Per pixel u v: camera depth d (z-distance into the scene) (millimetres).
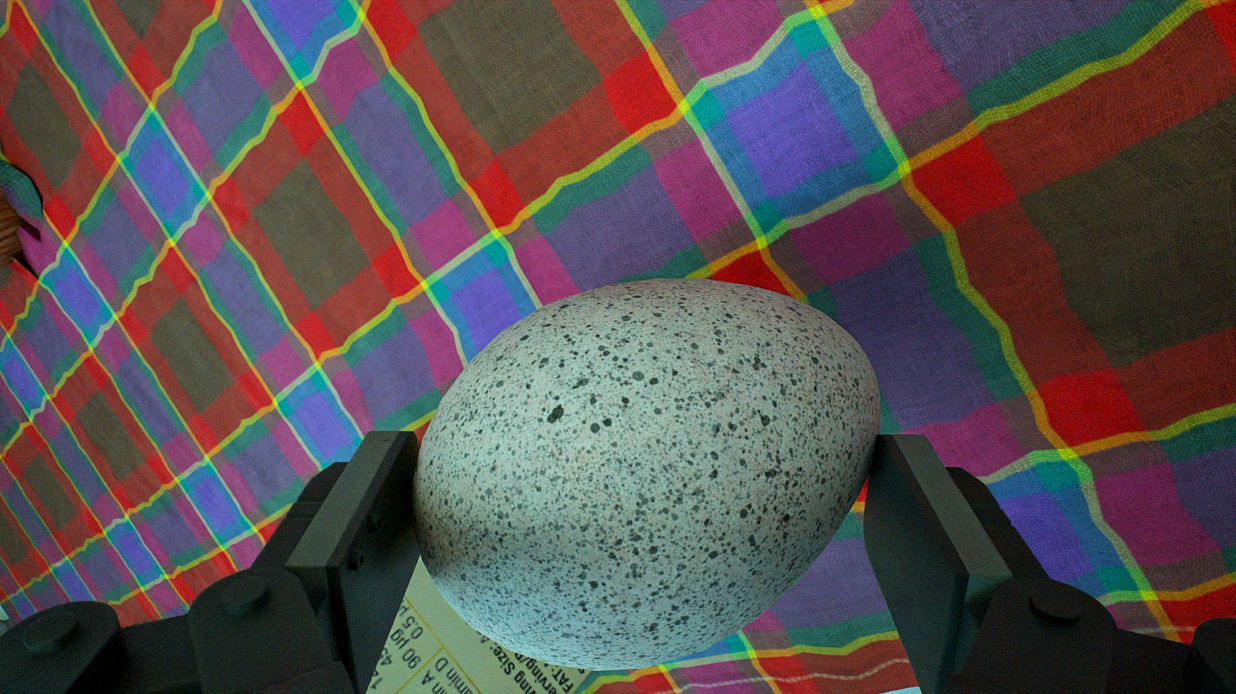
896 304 216
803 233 222
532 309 280
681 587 110
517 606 113
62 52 365
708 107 222
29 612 683
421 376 318
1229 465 190
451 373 308
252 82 310
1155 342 189
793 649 275
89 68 358
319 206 316
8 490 602
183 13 315
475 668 219
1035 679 82
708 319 120
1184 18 165
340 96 290
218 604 94
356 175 300
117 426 474
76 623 89
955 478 125
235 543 453
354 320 331
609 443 108
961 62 188
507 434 112
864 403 128
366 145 292
